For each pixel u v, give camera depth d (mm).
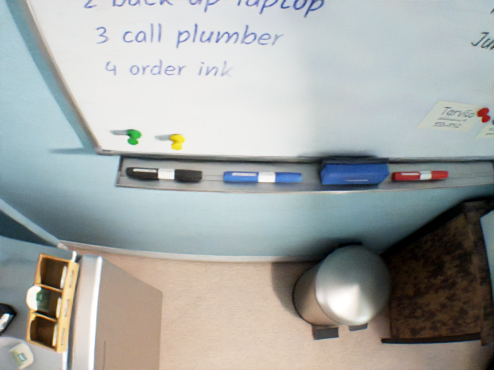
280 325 1257
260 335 1229
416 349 1158
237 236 1072
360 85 414
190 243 1173
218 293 1331
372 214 909
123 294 748
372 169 533
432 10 304
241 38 353
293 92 429
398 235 1166
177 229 1015
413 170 586
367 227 1027
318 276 1003
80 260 629
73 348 502
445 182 572
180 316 1260
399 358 1141
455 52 353
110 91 426
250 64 386
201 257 1358
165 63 384
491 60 357
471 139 530
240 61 382
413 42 346
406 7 306
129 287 806
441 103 439
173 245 1213
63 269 587
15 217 987
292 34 347
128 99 441
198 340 1203
